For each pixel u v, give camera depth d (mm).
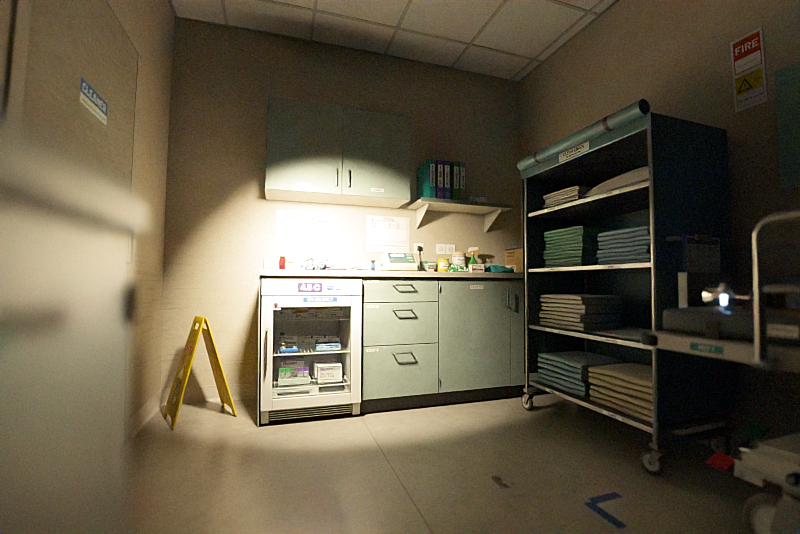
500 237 3310
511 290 2629
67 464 268
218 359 2213
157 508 1307
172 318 2494
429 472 1602
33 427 229
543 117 3098
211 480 1511
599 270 2016
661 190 1577
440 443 1898
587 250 2088
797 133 1488
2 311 202
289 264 2209
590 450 1804
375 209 2963
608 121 1728
